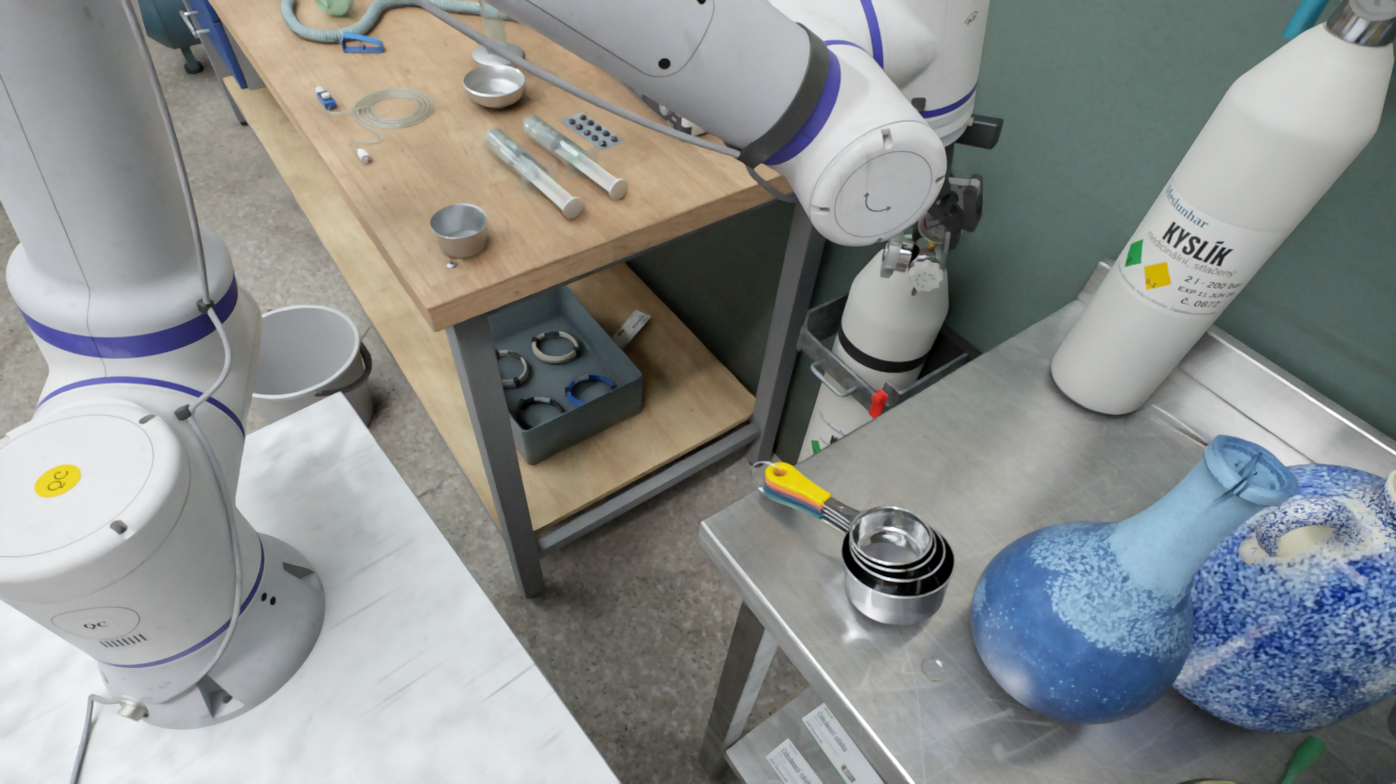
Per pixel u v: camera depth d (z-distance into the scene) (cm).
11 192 51.9
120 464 55.9
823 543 66.9
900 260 88.3
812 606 63.0
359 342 161.6
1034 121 88.5
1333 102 52.2
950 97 64.0
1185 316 66.8
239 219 222.9
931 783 54.6
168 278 60.7
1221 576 52.2
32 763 67.6
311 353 176.5
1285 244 72.6
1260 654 50.8
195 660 65.1
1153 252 65.5
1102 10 77.1
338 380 157.3
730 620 151.1
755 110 46.1
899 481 71.8
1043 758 56.2
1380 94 52.2
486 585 152.8
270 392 172.9
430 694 73.5
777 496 67.7
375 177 95.0
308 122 102.2
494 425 105.7
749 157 49.5
